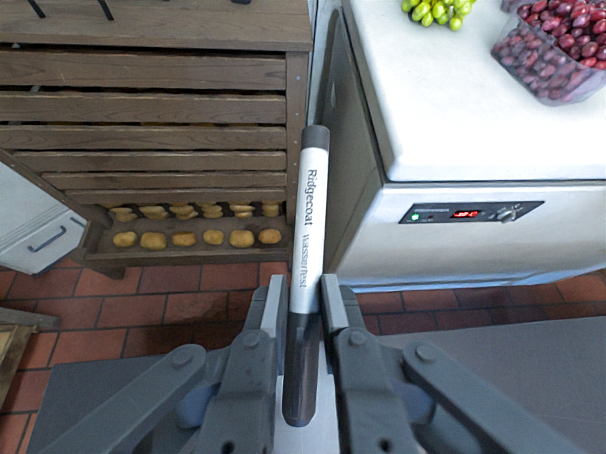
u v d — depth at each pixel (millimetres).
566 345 386
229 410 52
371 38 464
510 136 365
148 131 605
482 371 363
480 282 1035
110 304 1031
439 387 62
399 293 1124
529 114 391
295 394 106
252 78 506
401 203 441
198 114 571
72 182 751
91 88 782
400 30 484
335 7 729
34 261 995
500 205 459
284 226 1061
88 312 1012
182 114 569
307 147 126
